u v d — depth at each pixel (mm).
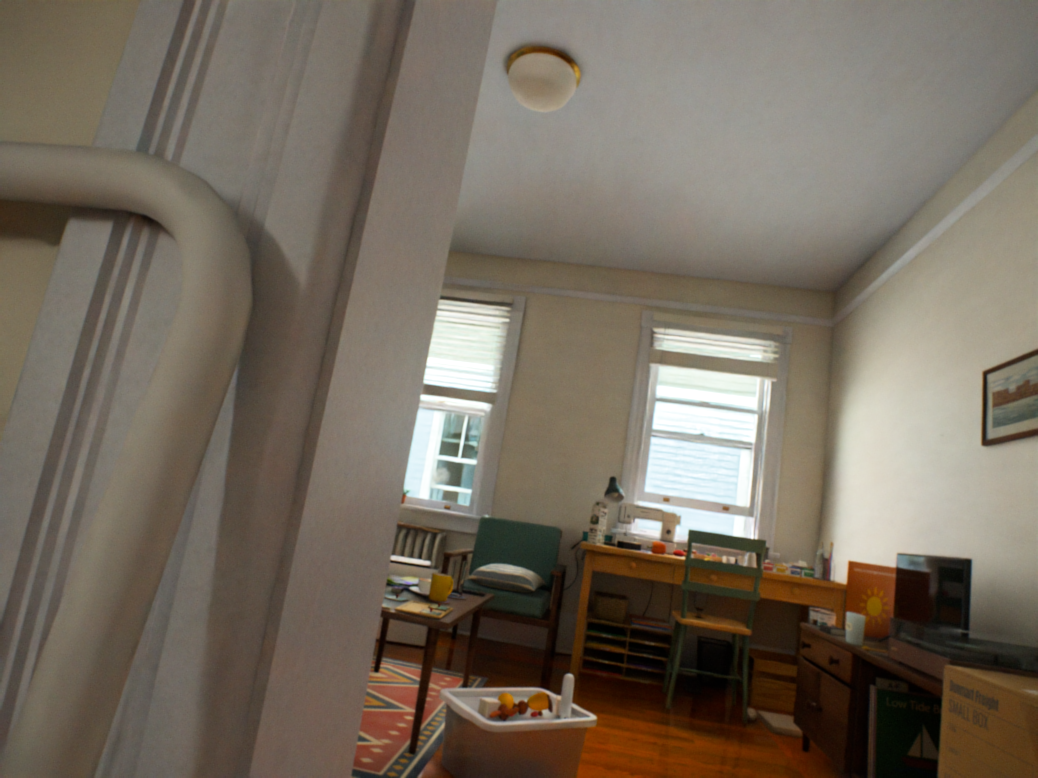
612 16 2413
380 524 333
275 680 238
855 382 3963
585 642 3883
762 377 4423
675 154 3236
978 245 2711
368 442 302
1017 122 2512
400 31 283
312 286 242
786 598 3554
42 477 236
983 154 2751
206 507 226
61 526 235
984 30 2179
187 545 224
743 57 2510
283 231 245
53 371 243
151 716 213
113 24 303
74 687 167
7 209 287
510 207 4088
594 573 4354
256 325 238
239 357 219
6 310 276
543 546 4114
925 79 2455
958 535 2582
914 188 3176
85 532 233
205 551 222
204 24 276
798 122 2838
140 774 209
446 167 364
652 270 4715
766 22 2320
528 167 3581
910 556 2621
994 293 2546
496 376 4625
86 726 168
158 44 270
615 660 3851
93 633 172
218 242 218
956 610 2228
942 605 2324
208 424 203
